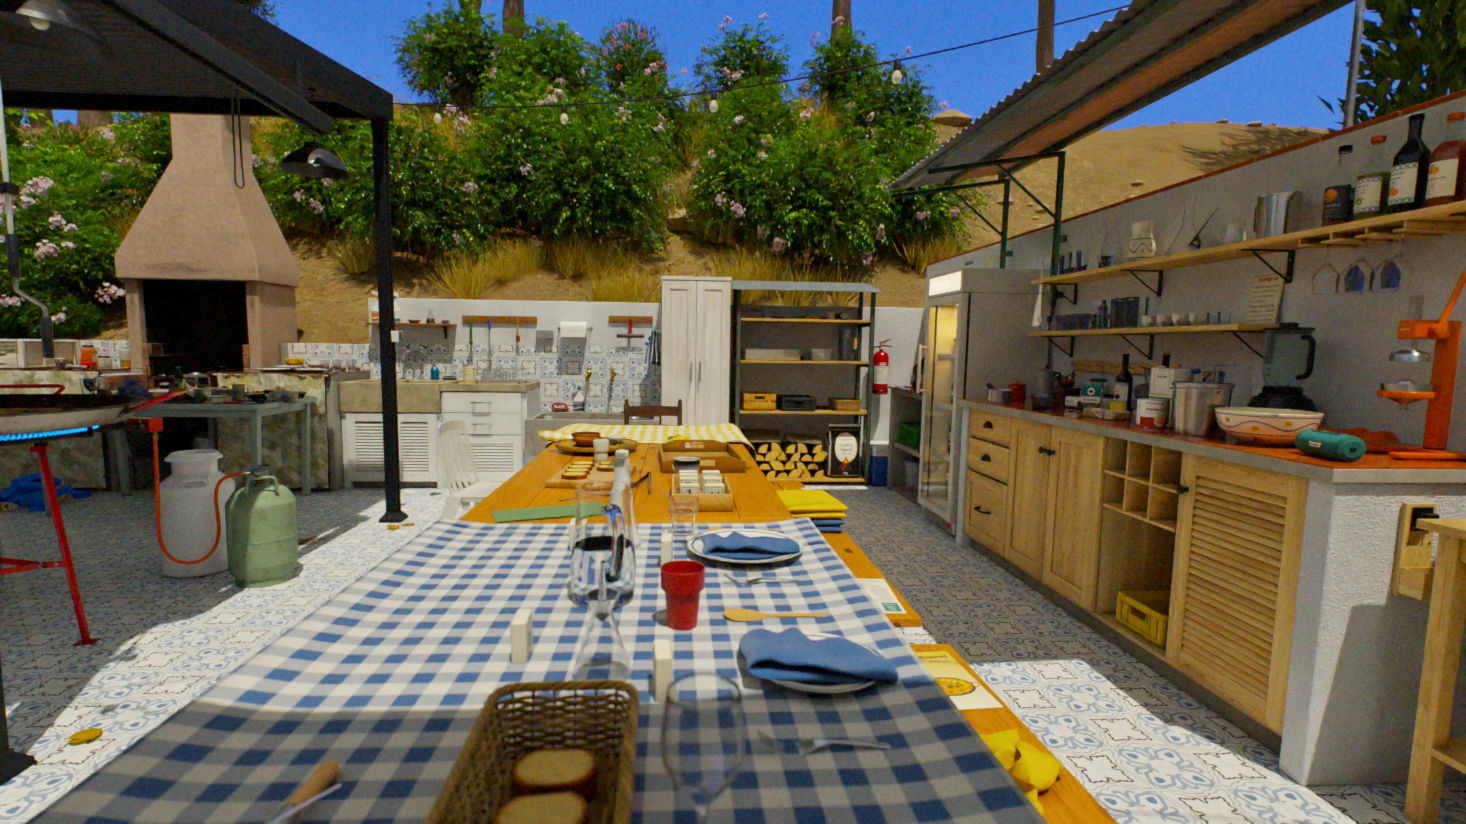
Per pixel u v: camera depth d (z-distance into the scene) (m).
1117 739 2.153
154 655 2.628
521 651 0.988
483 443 5.667
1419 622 1.899
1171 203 3.287
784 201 7.275
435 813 0.558
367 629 1.094
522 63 10.142
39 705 2.260
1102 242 3.816
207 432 5.563
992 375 4.286
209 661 2.587
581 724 0.833
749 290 7.260
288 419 5.369
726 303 5.815
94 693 2.341
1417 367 2.193
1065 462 3.148
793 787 0.720
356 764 0.748
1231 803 1.855
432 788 0.709
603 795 0.693
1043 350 4.290
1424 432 2.038
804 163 7.468
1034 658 2.713
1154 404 2.589
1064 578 3.148
